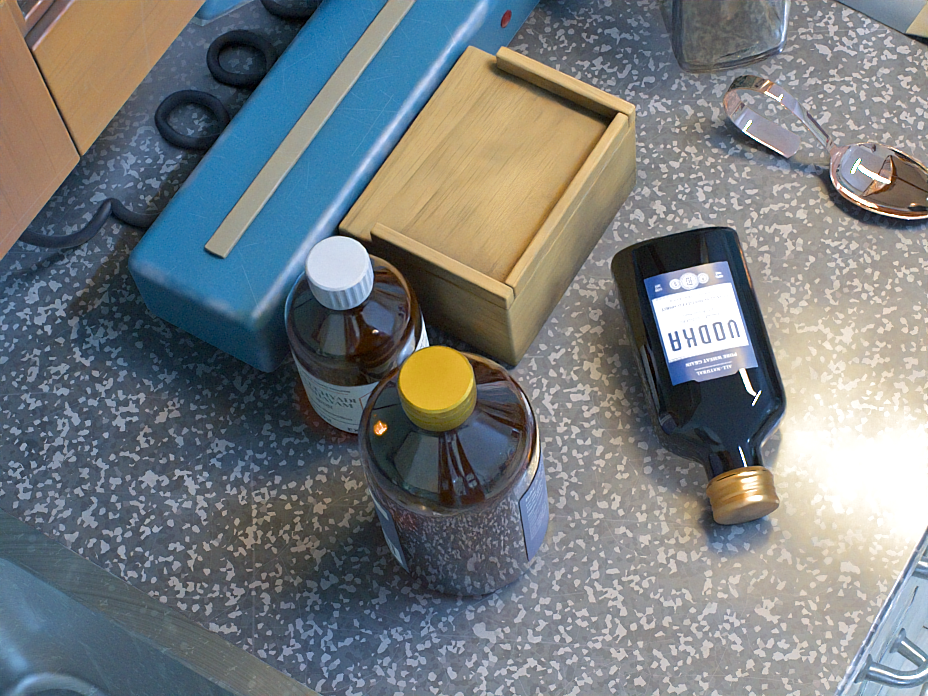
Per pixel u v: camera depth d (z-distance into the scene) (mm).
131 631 945
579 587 938
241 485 976
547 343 997
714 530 946
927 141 1032
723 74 1061
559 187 966
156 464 985
